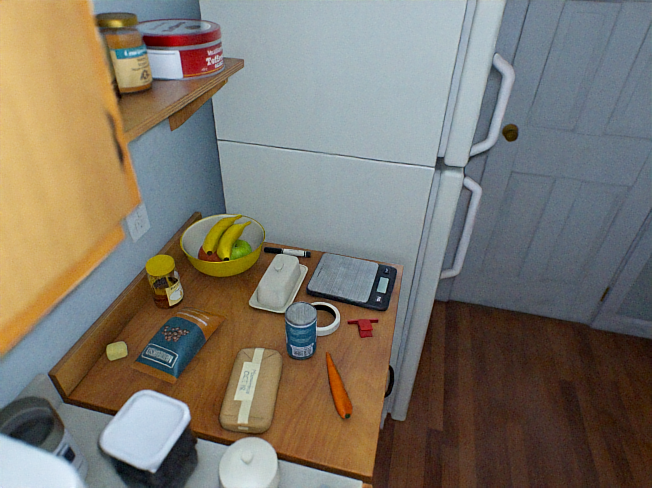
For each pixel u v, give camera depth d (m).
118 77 0.736
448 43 0.895
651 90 1.610
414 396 1.913
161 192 1.098
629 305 2.156
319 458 0.771
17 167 0.316
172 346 0.899
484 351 2.127
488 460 1.691
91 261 0.425
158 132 1.044
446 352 2.116
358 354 0.960
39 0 0.311
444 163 1.099
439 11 0.866
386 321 1.042
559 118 1.741
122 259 0.987
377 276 1.151
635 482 1.638
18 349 0.747
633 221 1.908
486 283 2.287
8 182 0.311
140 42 0.738
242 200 1.257
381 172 1.099
